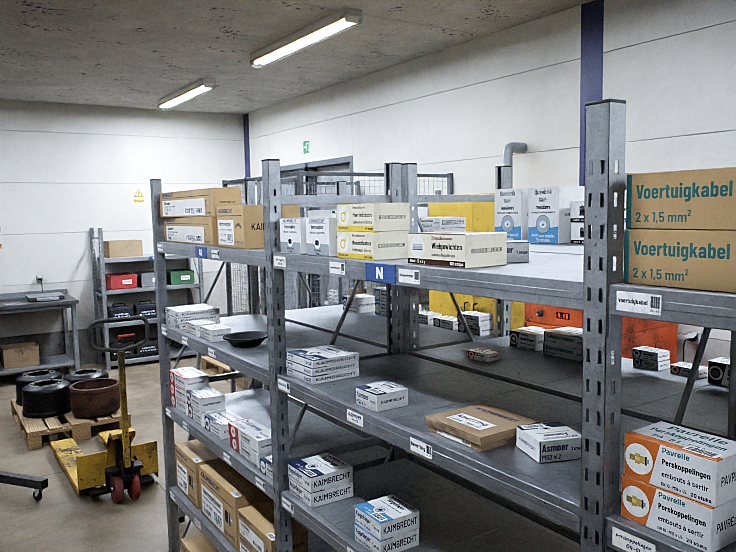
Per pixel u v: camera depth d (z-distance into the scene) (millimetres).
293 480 2073
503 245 1410
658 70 4083
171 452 3142
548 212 2223
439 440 1452
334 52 5718
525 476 1250
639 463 1046
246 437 2376
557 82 4725
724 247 907
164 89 7246
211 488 2737
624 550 1052
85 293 8278
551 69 4761
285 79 6835
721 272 913
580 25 4530
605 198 1030
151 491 4461
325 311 3364
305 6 4422
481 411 1543
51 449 5307
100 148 8253
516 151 4953
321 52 5708
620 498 1177
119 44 5305
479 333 2628
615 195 4398
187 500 3000
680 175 955
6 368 7396
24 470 4878
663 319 968
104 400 5626
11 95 7417
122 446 4262
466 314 2679
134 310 8283
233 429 2471
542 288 1153
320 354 2014
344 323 2993
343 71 6502
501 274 1234
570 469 1277
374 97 6600
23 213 7834
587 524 1105
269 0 4282
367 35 5185
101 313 8401
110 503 4288
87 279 8280
